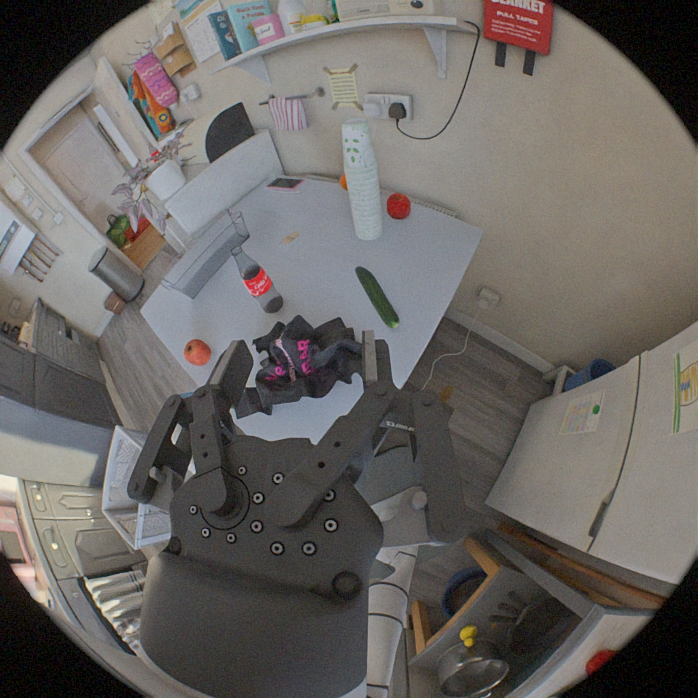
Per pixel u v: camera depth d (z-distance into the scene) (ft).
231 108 1.944
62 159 3.262
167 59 1.333
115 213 7.410
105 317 6.005
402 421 0.326
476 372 3.961
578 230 1.589
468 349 4.134
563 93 0.671
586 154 0.964
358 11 0.600
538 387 3.660
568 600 0.765
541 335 3.152
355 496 0.236
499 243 2.453
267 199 2.736
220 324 2.055
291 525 0.193
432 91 1.333
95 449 3.152
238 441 0.294
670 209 0.603
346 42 1.102
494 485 3.038
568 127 0.894
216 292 2.218
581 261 1.812
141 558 2.668
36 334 2.600
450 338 4.260
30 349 2.272
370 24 0.645
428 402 0.300
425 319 1.791
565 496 1.483
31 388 1.875
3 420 1.068
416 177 2.368
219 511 0.203
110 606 1.072
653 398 0.927
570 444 1.862
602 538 0.778
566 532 1.173
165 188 2.033
